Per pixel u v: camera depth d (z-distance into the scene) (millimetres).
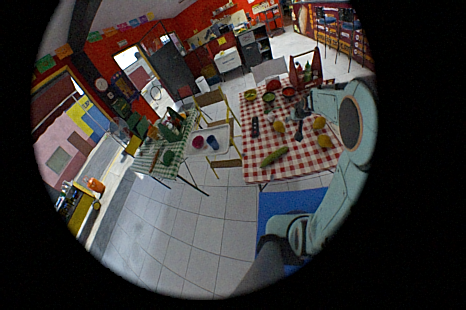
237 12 4261
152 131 1321
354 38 1002
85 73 1439
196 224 1031
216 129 909
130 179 2153
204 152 803
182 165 1792
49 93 1296
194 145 877
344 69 1234
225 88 2854
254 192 1020
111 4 1293
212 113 2397
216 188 1261
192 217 1109
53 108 1458
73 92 1916
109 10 1385
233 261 630
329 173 706
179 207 1271
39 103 1107
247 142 705
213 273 599
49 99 1322
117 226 1342
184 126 1162
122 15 1841
